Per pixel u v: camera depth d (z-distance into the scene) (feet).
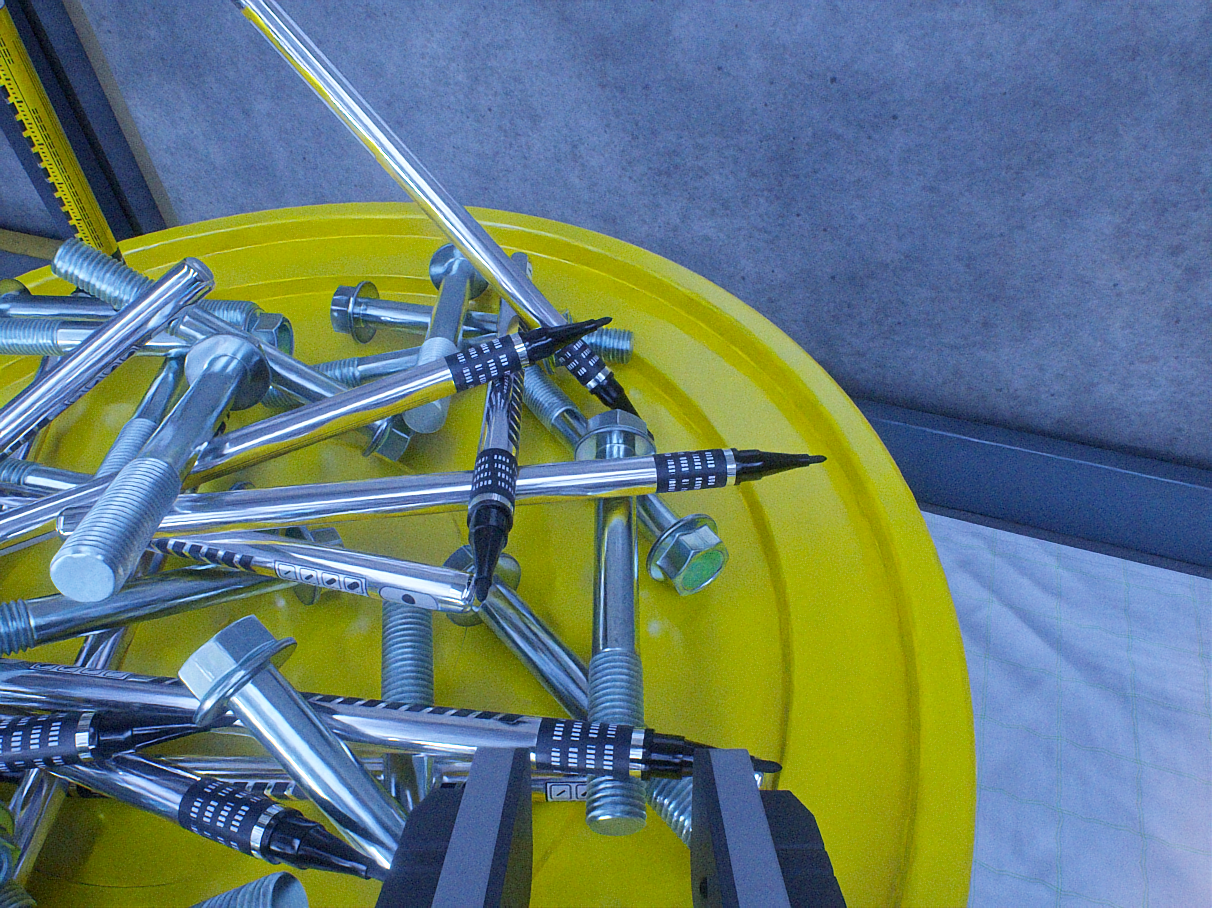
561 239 0.875
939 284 1.886
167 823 0.515
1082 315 1.819
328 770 0.412
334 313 0.790
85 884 0.487
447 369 0.573
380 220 0.925
